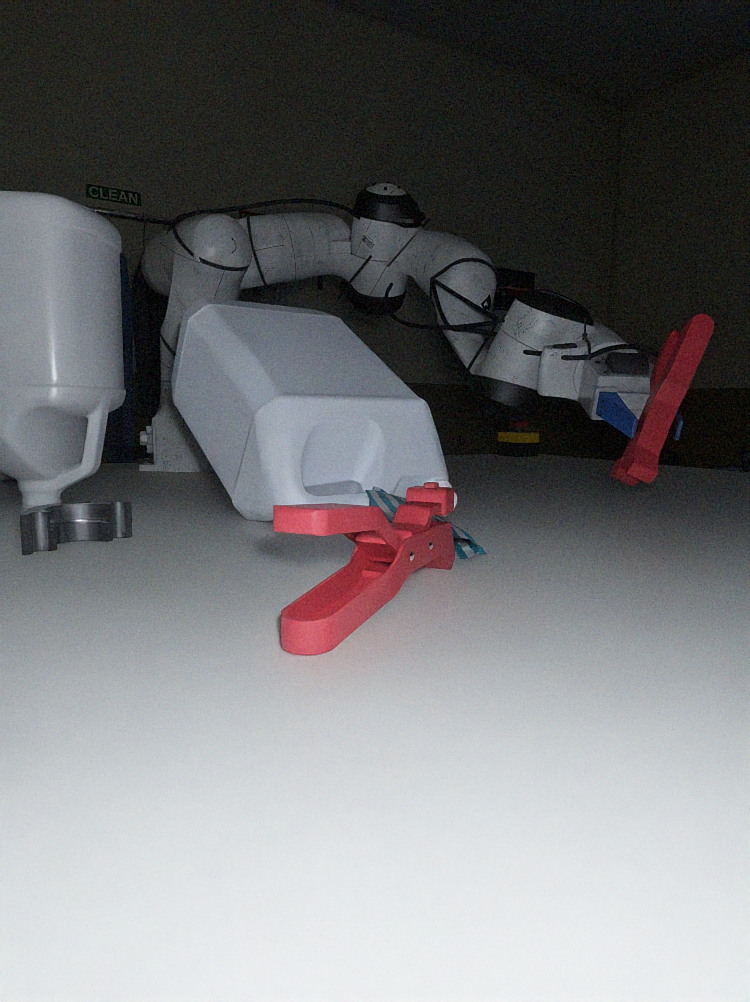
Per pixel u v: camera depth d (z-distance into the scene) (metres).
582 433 4.186
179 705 0.245
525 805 0.186
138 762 0.206
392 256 1.193
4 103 2.478
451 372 3.629
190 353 0.685
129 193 2.722
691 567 0.478
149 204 2.765
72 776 0.198
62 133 2.581
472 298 1.106
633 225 4.002
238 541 0.543
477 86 3.498
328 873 0.158
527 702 0.252
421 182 3.397
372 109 3.215
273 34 2.939
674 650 0.310
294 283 3.120
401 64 3.265
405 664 0.287
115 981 0.128
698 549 0.541
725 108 3.512
